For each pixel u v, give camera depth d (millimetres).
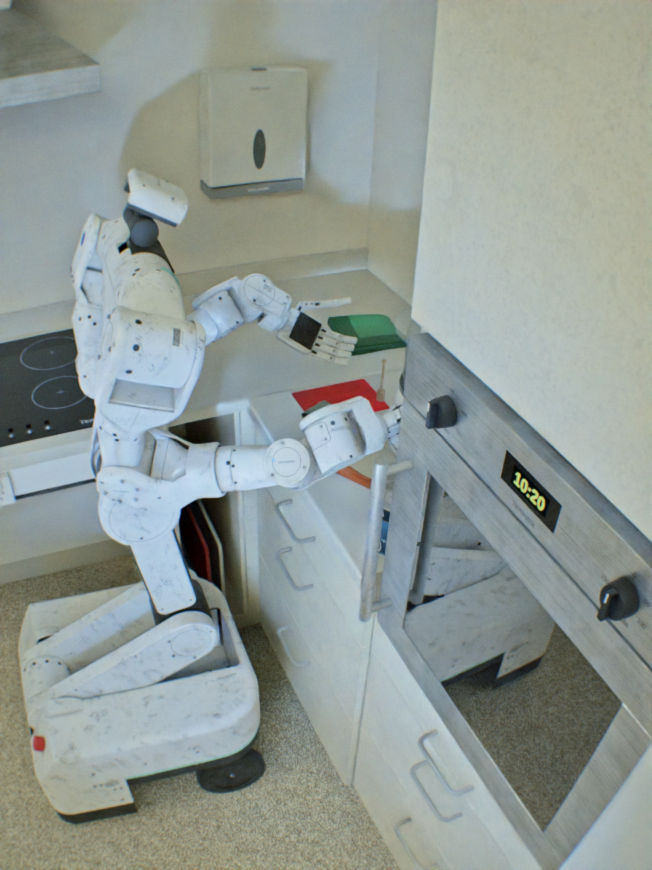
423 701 1272
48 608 1873
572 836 867
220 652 1995
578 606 795
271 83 1862
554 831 909
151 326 1048
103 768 1576
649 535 682
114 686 1667
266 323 1623
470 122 803
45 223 1930
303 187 2082
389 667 1389
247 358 1926
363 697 1566
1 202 1840
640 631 701
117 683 1665
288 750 1981
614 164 618
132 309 1064
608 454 720
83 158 1875
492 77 743
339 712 1685
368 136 2189
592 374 719
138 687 1698
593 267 682
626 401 680
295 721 2064
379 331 2048
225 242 2200
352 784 1896
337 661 1613
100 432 1167
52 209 1917
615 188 626
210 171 1942
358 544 1388
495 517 926
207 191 2002
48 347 1983
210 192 1980
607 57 582
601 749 788
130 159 1935
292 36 1912
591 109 623
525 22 666
